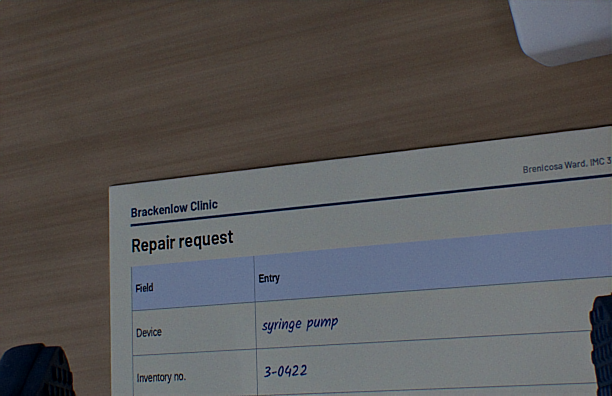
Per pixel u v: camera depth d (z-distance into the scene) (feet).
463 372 1.605
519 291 1.586
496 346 1.591
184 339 1.779
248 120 1.783
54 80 1.931
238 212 1.765
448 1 1.676
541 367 1.564
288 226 1.730
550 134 1.591
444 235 1.635
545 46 1.525
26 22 1.966
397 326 1.649
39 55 1.948
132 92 1.870
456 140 1.651
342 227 1.697
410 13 1.697
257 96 1.781
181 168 1.820
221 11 1.821
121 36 1.889
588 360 1.541
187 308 1.783
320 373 1.687
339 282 1.690
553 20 1.511
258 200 1.754
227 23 1.814
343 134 1.719
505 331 1.588
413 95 1.683
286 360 1.710
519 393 1.572
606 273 1.544
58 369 0.914
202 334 1.768
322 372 1.686
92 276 1.864
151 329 1.804
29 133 1.940
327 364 1.684
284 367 1.710
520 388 1.573
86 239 1.876
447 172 1.643
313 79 1.747
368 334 1.665
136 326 1.815
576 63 1.595
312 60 1.751
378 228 1.675
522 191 1.598
